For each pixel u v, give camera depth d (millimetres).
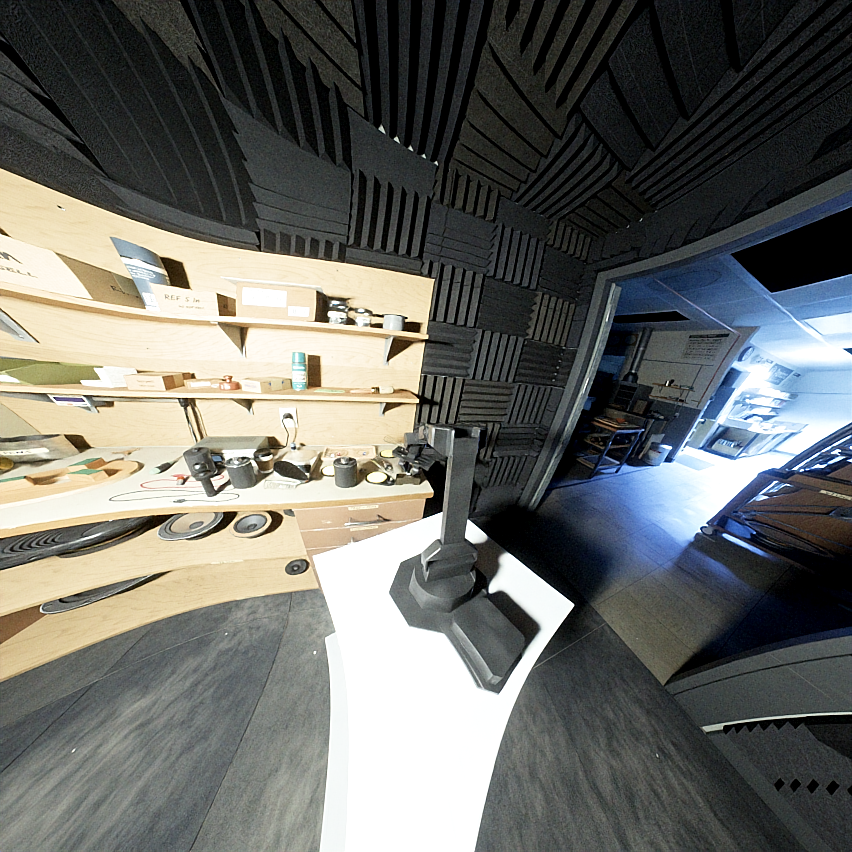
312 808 507
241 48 492
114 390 539
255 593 809
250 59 503
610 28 456
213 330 701
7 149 478
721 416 3990
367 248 737
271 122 533
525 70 488
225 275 640
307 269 717
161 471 631
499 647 281
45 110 469
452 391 1129
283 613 809
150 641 696
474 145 603
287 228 618
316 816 502
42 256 427
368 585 408
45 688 639
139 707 599
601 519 1733
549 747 589
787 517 1704
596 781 571
